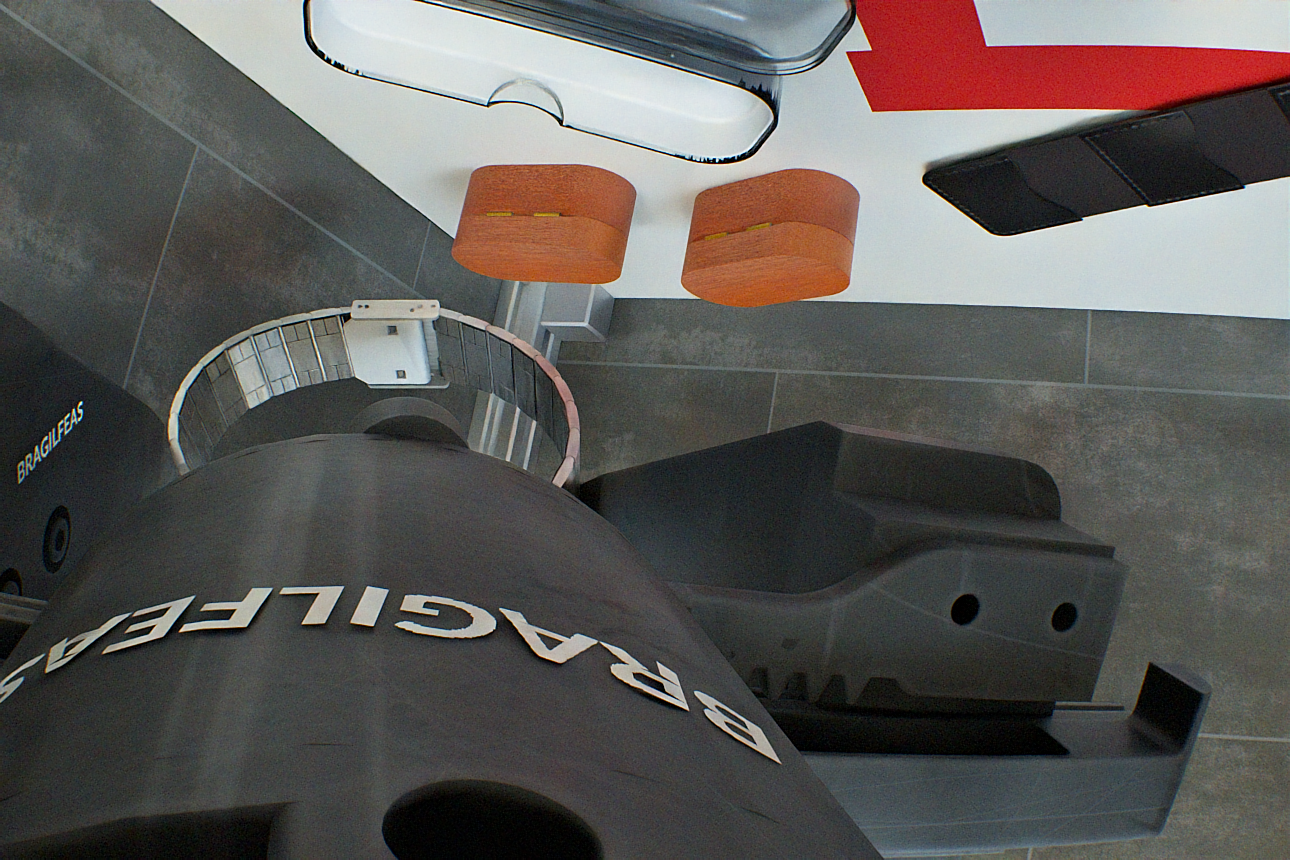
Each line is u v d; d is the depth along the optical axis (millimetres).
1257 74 304
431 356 194
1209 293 465
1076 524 488
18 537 110
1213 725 435
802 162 434
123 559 56
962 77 352
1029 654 104
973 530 103
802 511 117
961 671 102
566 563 58
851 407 551
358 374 192
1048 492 117
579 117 398
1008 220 431
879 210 461
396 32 383
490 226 476
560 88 399
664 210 503
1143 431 487
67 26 350
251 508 58
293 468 67
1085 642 105
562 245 462
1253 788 417
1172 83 324
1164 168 363
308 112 463
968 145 395
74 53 355
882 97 376
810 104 391
